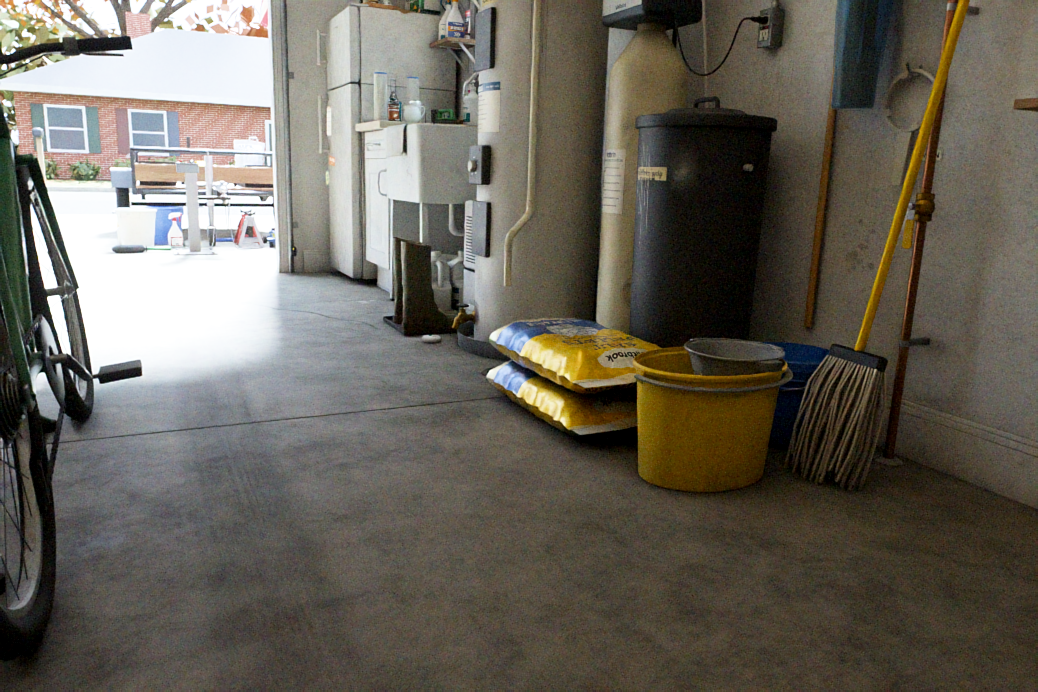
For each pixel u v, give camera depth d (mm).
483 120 2769
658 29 2391
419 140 3361
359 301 3929
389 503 1569
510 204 2730
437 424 2067
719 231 2071
